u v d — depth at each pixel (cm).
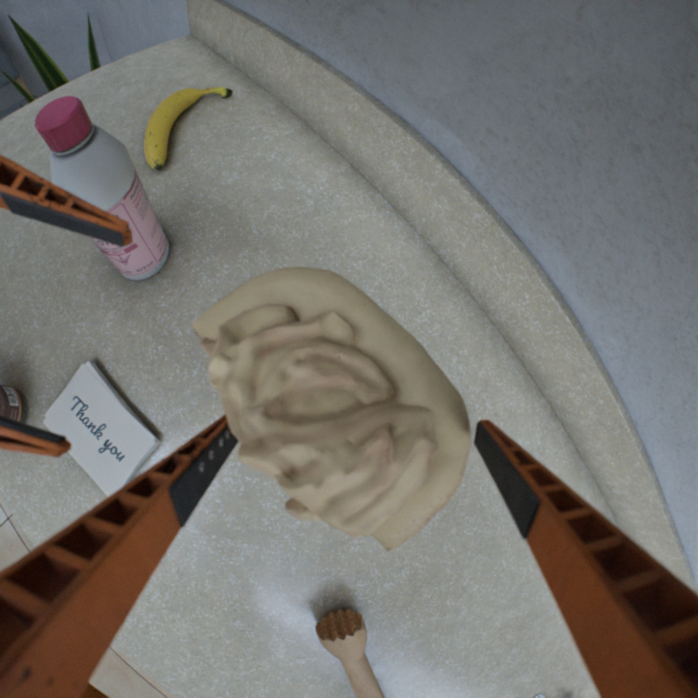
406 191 33.7
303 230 33.5
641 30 9.2
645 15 8.5
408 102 26.5
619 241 19.8
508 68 17.3
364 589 26.5
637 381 25.1
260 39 30.0
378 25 21.3
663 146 12.6
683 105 10.1
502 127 21.6
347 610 25.0
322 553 26.6
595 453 33.5
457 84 21.5
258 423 9.2
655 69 10.1
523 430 34.7
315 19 24.7
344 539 27.4
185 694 18.7
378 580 27.0
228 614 22.8
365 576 26.8
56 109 10.6
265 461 8.6
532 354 34.2
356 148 34.4
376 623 25.7
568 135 17.8
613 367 27.1
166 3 37.5
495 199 27.5
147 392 26.1
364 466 8.4
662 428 24.4
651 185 15.0
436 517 29.9
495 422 34.0
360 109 29.4
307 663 22.9
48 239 25.8
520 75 17.1
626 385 26.6
